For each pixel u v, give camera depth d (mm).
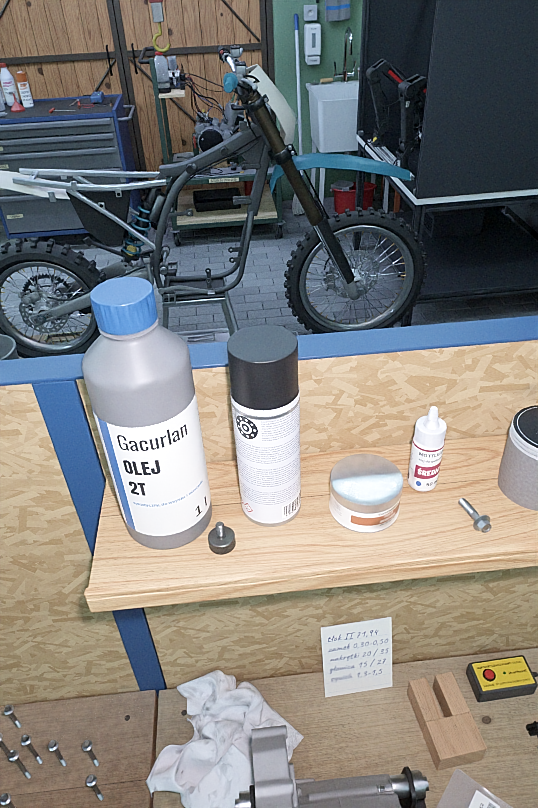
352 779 727
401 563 531
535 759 841
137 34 4298
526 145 2754
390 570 536
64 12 4178
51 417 596
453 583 846
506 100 2622
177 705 918
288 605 841
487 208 4088
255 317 3533
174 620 837
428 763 842
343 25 4278
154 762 878
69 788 835
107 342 447
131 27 4268
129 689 941
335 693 919
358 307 3576
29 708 924
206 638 873
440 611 887
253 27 4338
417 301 3212
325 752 858
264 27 4326
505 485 592
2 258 2665
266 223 4299
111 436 476
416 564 534
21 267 2729
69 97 4163
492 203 2924
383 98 3652
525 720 882
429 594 857
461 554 534
